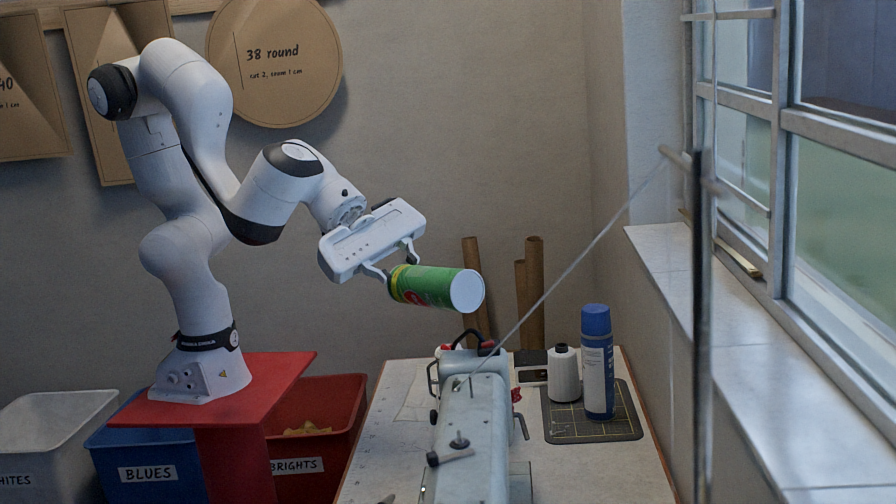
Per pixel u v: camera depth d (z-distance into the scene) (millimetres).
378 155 2233
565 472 1228
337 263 1200
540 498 1168
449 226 2284
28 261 2416
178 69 1274
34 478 2149
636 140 1460
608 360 1327
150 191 1477
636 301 1483
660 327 1240
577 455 1273
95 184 2322
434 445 935
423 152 2221
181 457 2095
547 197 2236
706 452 566
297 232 2323
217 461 1624
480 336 1155
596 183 2051
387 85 2170
